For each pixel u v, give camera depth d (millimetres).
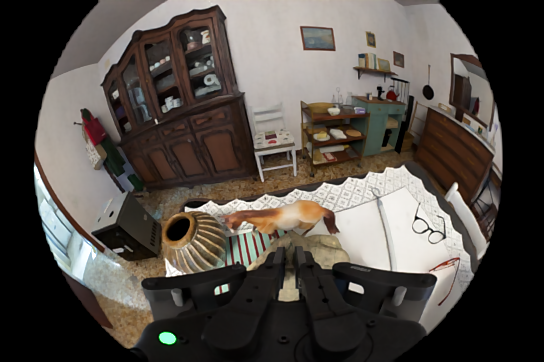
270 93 1524
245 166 1544
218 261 216
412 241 190
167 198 1644
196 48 897
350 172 1536
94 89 786
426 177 321
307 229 259
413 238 194
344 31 1025
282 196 426
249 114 1661
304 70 1369
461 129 424
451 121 562
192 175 1592
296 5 864
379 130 1448
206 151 1411
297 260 76
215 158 1480
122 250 655
